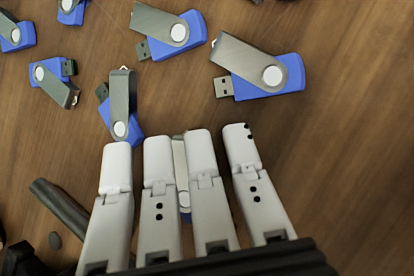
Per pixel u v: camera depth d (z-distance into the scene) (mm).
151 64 232
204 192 141
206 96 214
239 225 213
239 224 213
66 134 283
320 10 176
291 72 177
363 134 172
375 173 172
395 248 171
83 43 261
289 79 178
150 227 126
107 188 153
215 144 215
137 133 235
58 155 291
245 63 188
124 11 239
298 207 193
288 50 186
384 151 169
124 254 122
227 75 197
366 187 174
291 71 177
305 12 180
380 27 163
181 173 217
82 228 165
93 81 261
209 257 94
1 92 322
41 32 284
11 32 287
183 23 204
